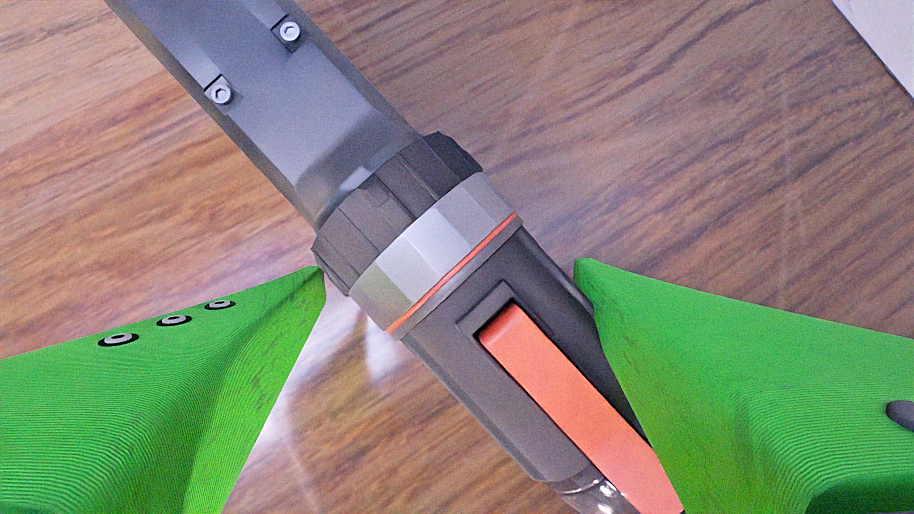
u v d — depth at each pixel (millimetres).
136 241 155
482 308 89
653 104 177
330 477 145
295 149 99
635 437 86
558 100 174
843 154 178
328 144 100
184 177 160
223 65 99
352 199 89
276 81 100
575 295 97
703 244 167
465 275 88
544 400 87
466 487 147
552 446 91
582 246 164
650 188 170
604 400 87
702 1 187
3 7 168
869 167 177
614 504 93
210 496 59
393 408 150
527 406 90
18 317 148
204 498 57
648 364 70
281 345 84
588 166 170
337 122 100
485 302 89
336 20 175
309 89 100
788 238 170
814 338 62
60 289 150
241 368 68
